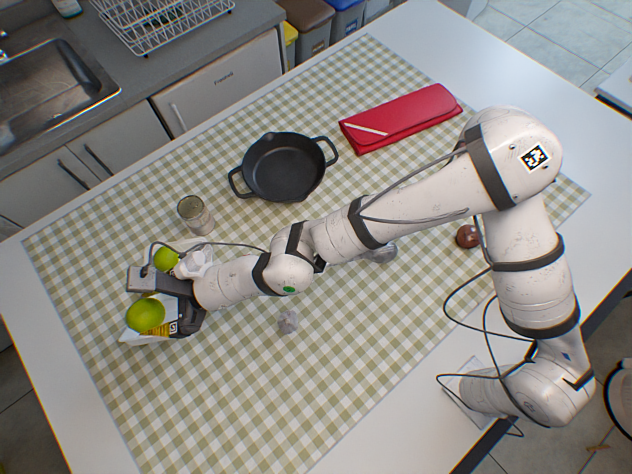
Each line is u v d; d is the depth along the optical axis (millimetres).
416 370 861
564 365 543
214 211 1061
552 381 533
